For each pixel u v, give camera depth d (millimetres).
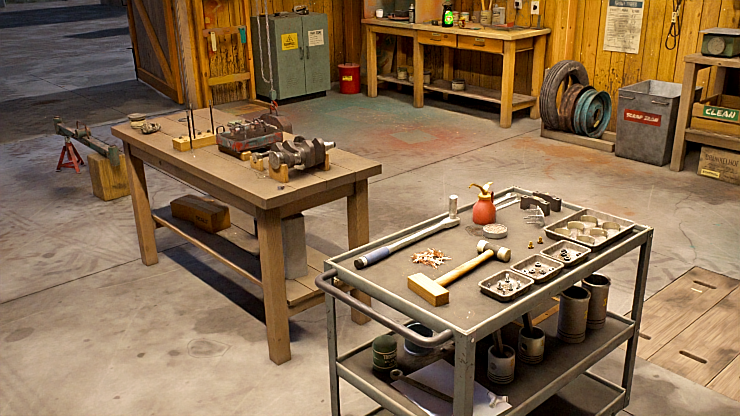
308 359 2987
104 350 3088
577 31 6184
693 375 2819
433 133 6268
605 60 6051
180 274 3766
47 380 2888
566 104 5805
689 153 5548
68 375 2918
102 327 3272
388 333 2284
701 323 3185
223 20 7315
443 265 2003
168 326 3266
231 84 7584
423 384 2032
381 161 5539
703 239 4030
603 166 5297
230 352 3051
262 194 2640
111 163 4714
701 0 5312
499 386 2027
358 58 8481
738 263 3735
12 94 8272
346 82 7810
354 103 7440
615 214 4410
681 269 3686
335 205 4667
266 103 7340
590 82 6218
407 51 7881
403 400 1977
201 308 3417
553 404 2375
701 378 2799
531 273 1932
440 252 2076
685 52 5508
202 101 7200
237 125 3384
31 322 3329
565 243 2079
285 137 3373
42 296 3570
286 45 7189
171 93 7662
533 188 4884
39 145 6199
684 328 3150
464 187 4936
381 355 2080
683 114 4988
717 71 5268
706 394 2702
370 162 2976
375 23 7255
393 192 4874
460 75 7368
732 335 3086
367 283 1883
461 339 1643
